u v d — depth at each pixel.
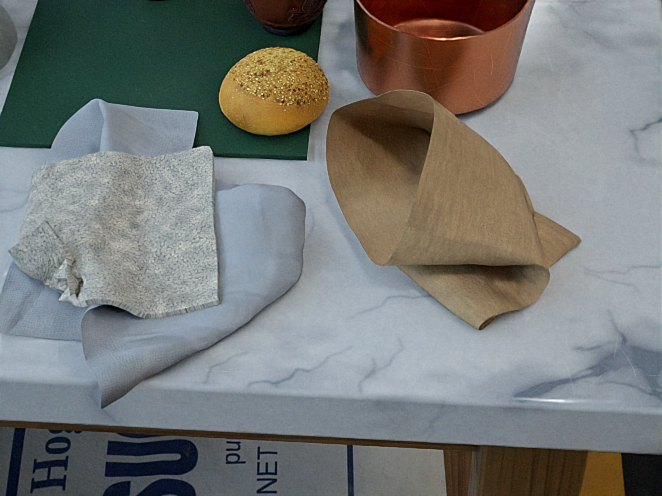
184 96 1.089
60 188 1.005
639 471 1.912
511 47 1.056
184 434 1.075
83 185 1.004
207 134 1.061
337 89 1.103
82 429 1.078
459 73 1.044
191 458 1.492
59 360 0.920
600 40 1.147
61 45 1.130
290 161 1.048
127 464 1.491
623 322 0.946
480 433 0.922
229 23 1.150
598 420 0.908
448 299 0.941
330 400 0.910
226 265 0.958
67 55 1.121
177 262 0.964
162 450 1.499
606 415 0.904
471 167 0.941
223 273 0.955
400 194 1.002
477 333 0.938
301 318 0.946
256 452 1.497
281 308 0.952
